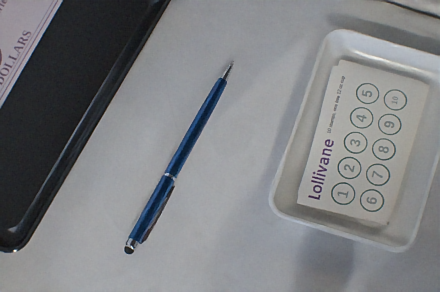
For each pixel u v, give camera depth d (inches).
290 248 24.90
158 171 25.66
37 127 25.97
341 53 26.39
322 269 24.70
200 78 26.51
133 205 25.37
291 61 26.61
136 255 24.93
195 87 26.42
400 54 26.11
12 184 25.47
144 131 26.04
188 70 26.59
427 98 25.99
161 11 26.40
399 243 24.48
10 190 25.41
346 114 25.56
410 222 24.69
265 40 26.83
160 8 26.52
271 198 24.68
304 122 25.61
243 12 27.13
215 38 26.89
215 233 25.08
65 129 25.94
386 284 24.54
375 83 25.83
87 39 26.79
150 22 26.70
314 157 25.19
